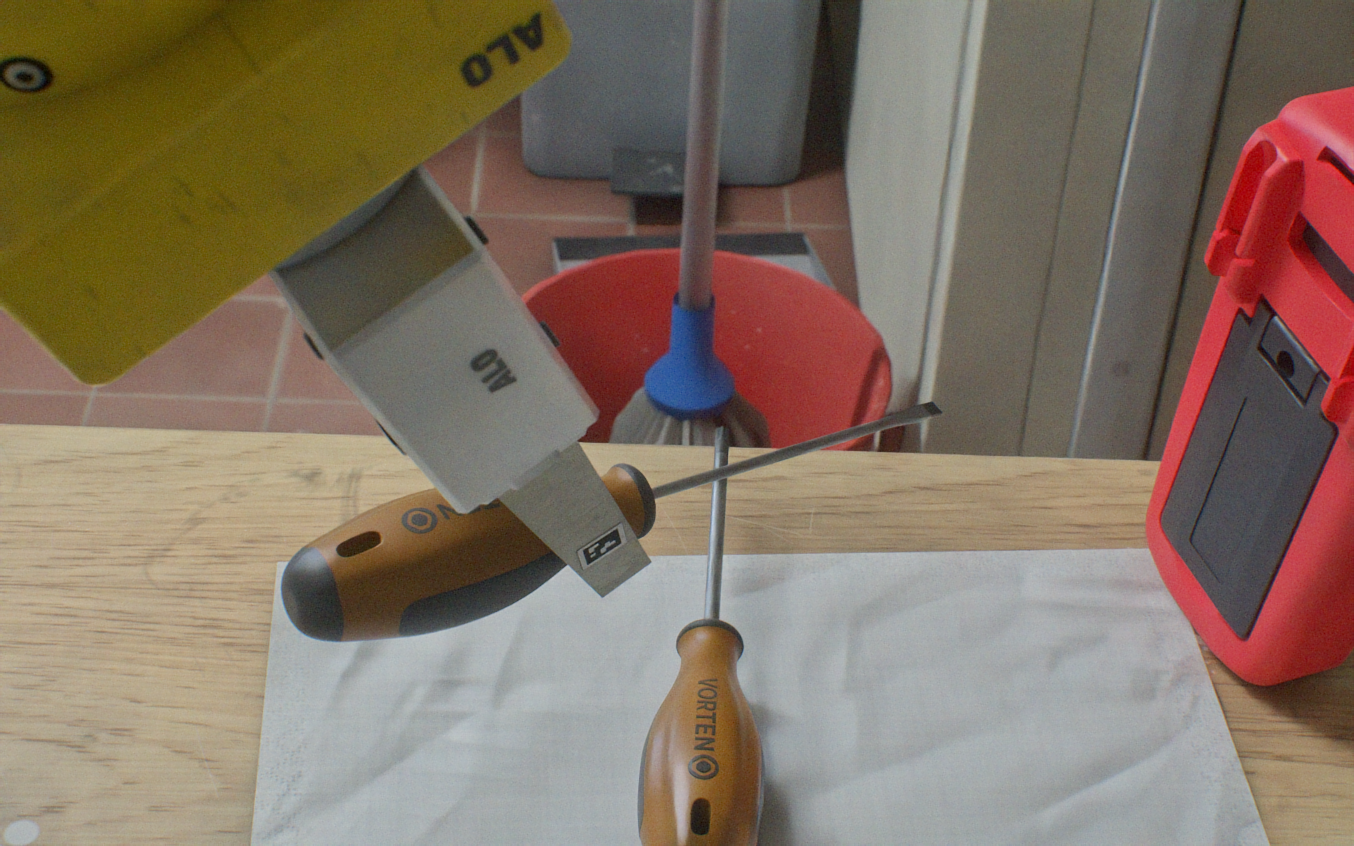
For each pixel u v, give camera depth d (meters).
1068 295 1.618
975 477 0.773
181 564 0.723
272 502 0.748
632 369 1.853
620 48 2.228
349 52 0.348
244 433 0.776
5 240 0.342
